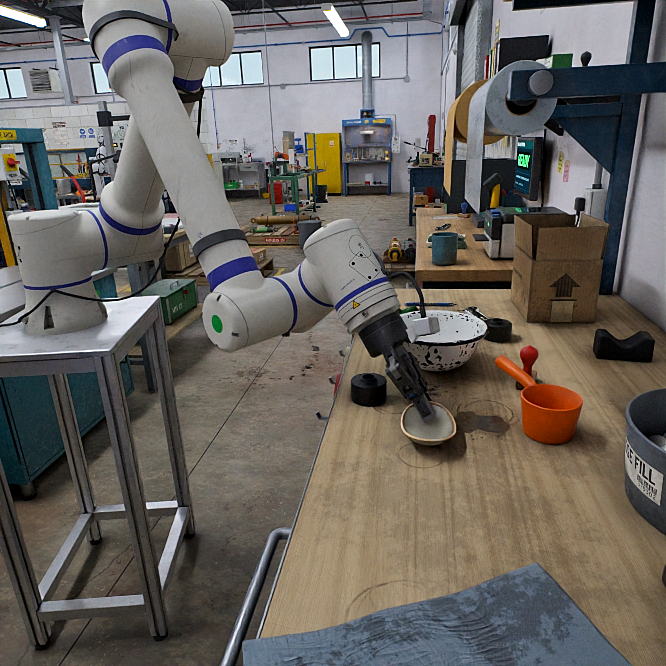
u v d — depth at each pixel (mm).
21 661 1441
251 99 13692
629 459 627
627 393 908
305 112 13599
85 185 10018
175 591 1649
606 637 471
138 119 878
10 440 1973
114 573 1729
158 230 1426
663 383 938
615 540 582
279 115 13722
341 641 475
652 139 1272
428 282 1679
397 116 13300
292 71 13313
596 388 930
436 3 12338
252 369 3267
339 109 13451
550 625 483
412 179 8228
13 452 1991
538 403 822
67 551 1638
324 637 479
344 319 843
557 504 642
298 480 2170
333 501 664
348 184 13563
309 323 939
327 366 3268
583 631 476
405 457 750
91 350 1182
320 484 698
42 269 1259
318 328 3946
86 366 1195
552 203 2198
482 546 581
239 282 838
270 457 2338
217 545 1833
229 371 3252
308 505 658
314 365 3290
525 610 500
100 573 1731
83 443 2510
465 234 2232
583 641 466
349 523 624
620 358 1036
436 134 13305
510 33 3282
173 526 1729
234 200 13661
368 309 815
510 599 512
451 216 2761
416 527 613
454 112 1053
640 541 579
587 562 554
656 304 1236
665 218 1199
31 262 1253
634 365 1015
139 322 1399
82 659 1439
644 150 1316
